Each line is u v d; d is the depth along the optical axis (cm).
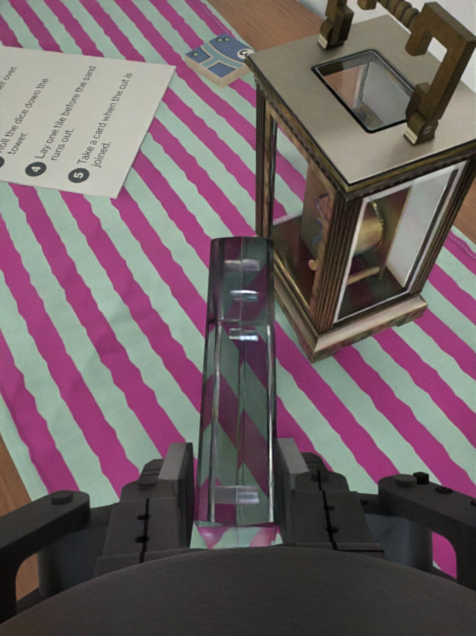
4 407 28.6
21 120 40.6
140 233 34.9
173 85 42.9
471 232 34.6
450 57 16.9
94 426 28.0
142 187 37.0
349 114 20.3
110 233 34.9
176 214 35.7
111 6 49.2
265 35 46.5
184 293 32.3
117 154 38.5
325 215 22.0
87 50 45.6
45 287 32.7
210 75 42.4
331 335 28.7
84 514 11.7
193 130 40.0
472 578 10.0
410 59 22.1
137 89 42.4
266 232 30.1
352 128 19.9
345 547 7.7
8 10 49.1
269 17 47.9
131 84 42.7
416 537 11.6
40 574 11.6
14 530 10.5
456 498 11.3
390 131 19.8
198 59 42.9
